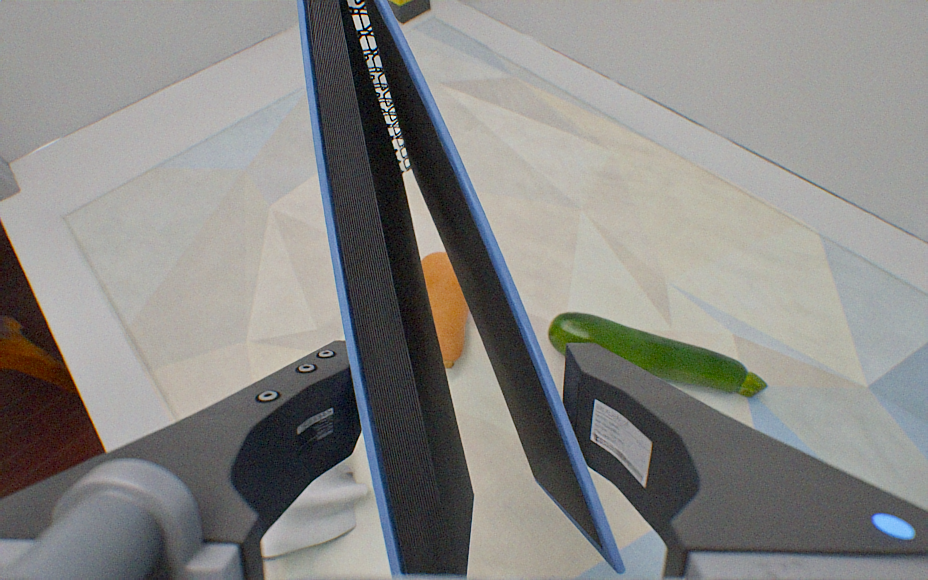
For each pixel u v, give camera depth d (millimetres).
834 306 496
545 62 755
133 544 54
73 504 58
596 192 601
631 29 647
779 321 491
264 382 111
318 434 114
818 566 61
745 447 86
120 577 52
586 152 640
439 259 478
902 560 62
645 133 654
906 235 538
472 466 433
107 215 633
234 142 697
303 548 406
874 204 549
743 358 472
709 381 435
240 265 574
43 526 66
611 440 113
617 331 441
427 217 596
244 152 684
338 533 401
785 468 80
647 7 612
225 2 766
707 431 91
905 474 408
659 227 565
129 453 83
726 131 632
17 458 1253
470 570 390
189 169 672
